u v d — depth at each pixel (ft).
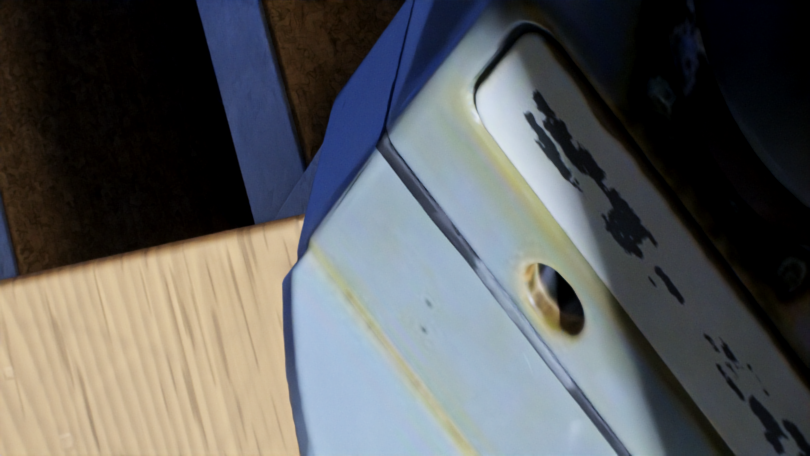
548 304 0.585
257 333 1.267
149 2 3.028
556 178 0.546
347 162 0.625
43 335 1.213
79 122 2.923
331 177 0.639
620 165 0.527
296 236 1.298
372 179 0.604
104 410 1.213
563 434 0.607
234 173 2.991
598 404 0.586
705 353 0.543
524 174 0.554
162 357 1.238
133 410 1.220
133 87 2.974
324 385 0.633
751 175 0.502
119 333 1.232
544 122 0.538
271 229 1.294
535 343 0.590
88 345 1.222
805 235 0.507
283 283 0.647
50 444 1.194
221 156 2.992
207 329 1.255
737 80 0.490
